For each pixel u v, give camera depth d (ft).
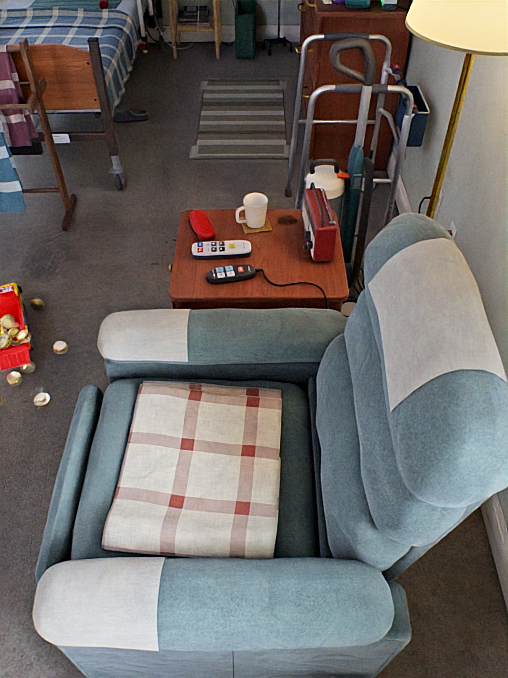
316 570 3.780
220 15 14.638
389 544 3.755
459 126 7.111
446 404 2.992
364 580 3.736
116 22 10.931
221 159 11.209
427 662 5.280
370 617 3.585
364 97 6.399
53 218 9.952
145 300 8.562
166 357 5.261
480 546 6.028
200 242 6.174
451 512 3.337
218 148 11.467
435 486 3.007
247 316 5.338
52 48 8.653
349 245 7.742
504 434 2.876
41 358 7.807
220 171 10.929
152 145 11.600
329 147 10.586
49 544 4.464
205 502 4.545
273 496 4.599
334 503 4.117
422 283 3.548
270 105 12.720
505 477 2.895
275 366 5.467
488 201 6.235
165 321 5.318
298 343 5.207
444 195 7.719
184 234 6.428
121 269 9.035
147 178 10.779
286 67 14.148
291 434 5.078
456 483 2.931
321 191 6.152
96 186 10.611
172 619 3.595
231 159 11.194
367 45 5.985
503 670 5.221
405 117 7.417
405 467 3.164
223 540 4.242
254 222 6.389
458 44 4.211
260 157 11.230
